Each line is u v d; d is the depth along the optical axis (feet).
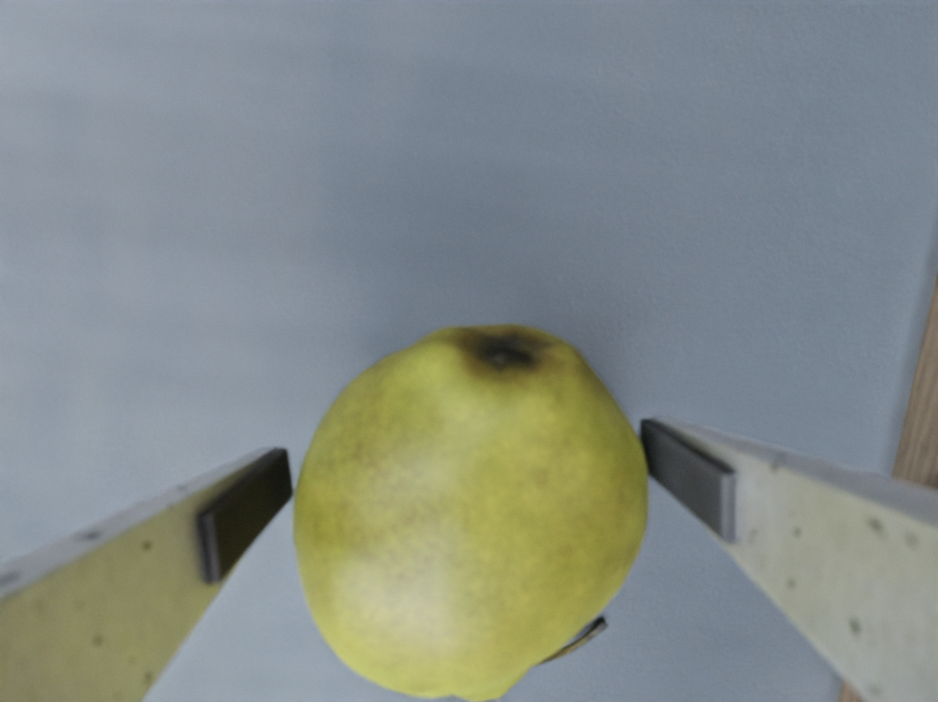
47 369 0.414
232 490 0.250
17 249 0.402
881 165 0.419
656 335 0.429
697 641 0.466
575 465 0.247
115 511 0.431
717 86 0.406
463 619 0.235
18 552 0.432
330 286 0.415
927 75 0.411
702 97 0.407
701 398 0.437
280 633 0.450
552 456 0.242
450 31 0.394
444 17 0.392
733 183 0.416
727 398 0.438
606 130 0.407
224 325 0.415
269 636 0.450
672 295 0.426
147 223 0.403
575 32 0.397
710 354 0.433
